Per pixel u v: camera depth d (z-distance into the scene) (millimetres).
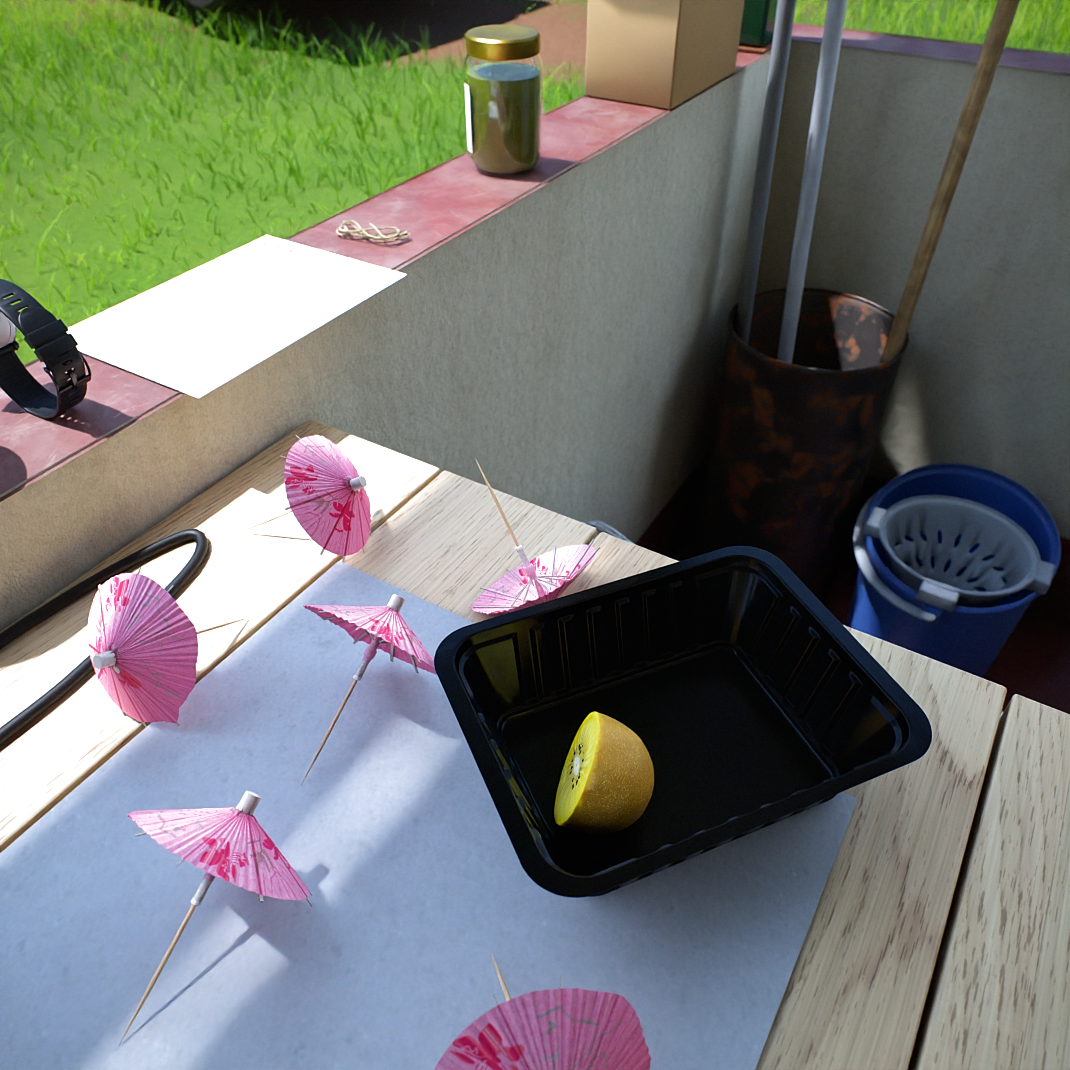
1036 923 368
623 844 392
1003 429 1455
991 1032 336
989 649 1324
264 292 657
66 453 505
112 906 371
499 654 428
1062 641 1540
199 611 505
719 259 1360
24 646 485
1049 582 1235
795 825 399
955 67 1207
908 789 417
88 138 3565
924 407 1504
